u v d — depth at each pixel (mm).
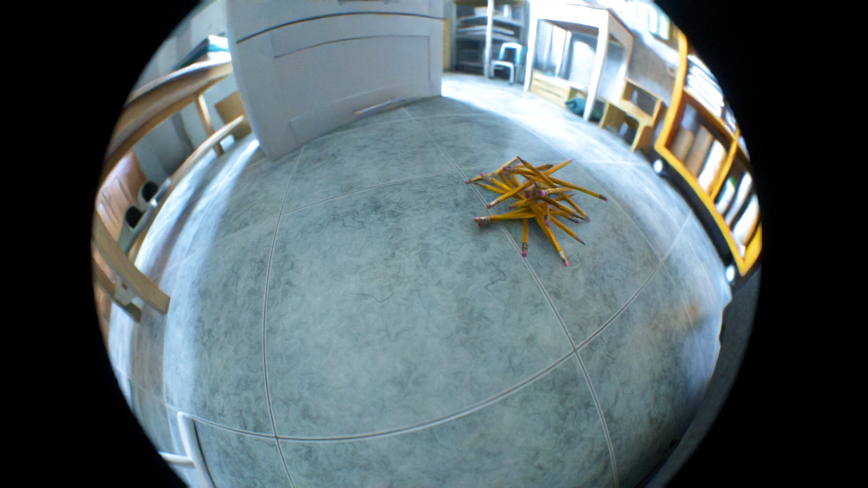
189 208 380
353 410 147
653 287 202
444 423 142
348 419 141
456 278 232
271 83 297
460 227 278
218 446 71
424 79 655
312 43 293
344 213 300
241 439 95
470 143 440
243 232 286
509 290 221
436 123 525
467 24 1385
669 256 237
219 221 314
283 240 271
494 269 238
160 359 103
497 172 320
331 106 477
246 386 141
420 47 530
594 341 174
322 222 290
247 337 179
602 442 95
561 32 694
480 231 274
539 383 157
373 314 207
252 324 190
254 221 302
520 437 126
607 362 155
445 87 943
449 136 464
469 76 1393
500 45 1366
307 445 116
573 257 246
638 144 582
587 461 86
